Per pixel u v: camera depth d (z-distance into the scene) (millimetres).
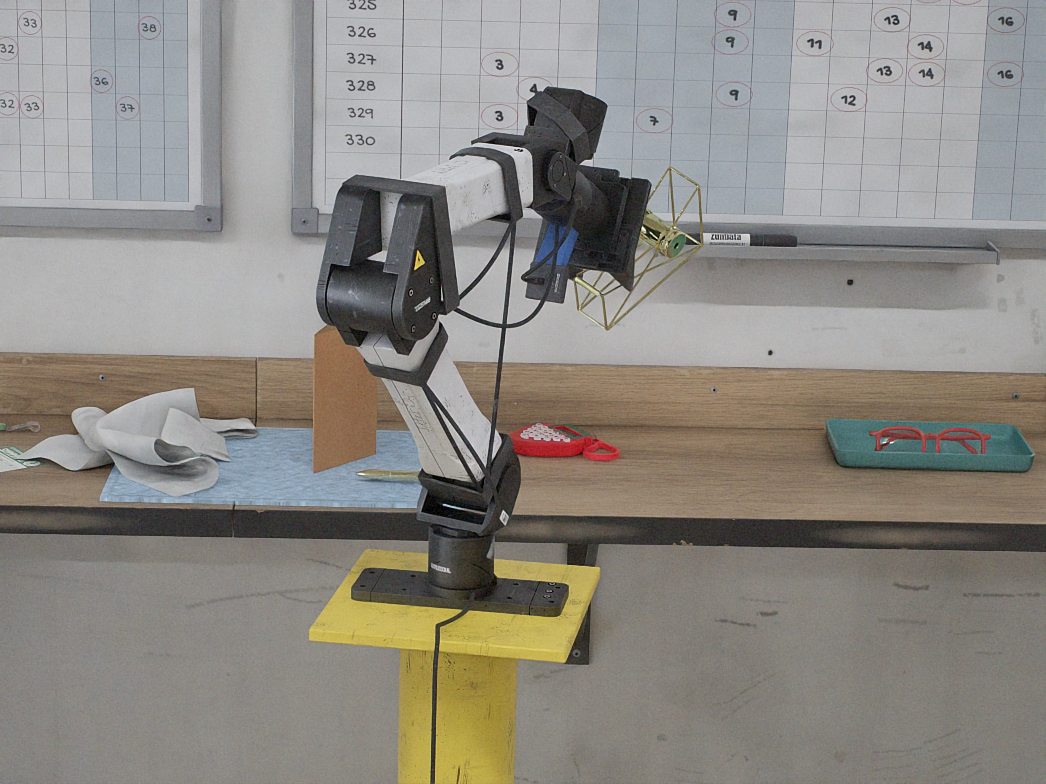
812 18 2818
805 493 2700
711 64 2828
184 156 2837
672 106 2839
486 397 2920
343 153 2842
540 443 2799
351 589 2382
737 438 2898
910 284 2918
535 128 2408
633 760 3064
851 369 2938
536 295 2445
